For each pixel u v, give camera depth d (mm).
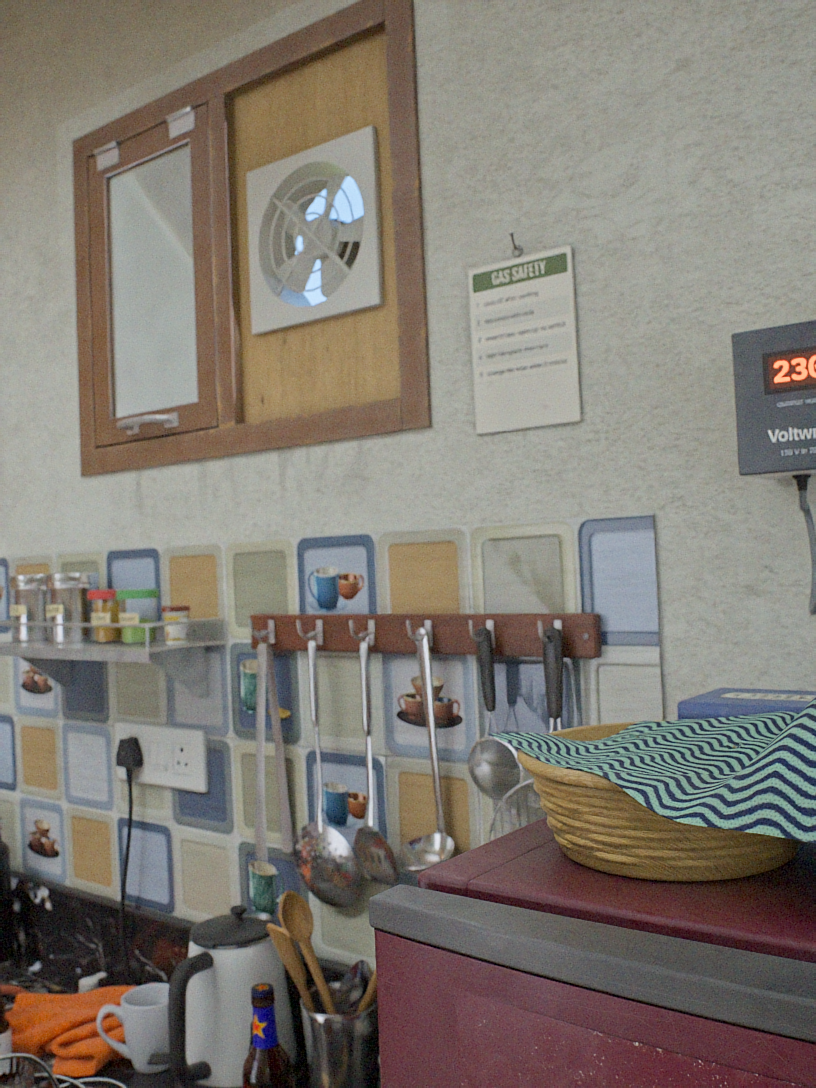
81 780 1812
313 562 1463
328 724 1448
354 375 1436
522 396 1250
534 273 1237
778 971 482
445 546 1321
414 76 1347
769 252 1069
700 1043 480
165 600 1663
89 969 1779
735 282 1092
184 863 1643
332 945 1447
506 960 552
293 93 1506
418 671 1349
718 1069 474
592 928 552
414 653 1332
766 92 1068
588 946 527
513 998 549
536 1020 539
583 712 1201
